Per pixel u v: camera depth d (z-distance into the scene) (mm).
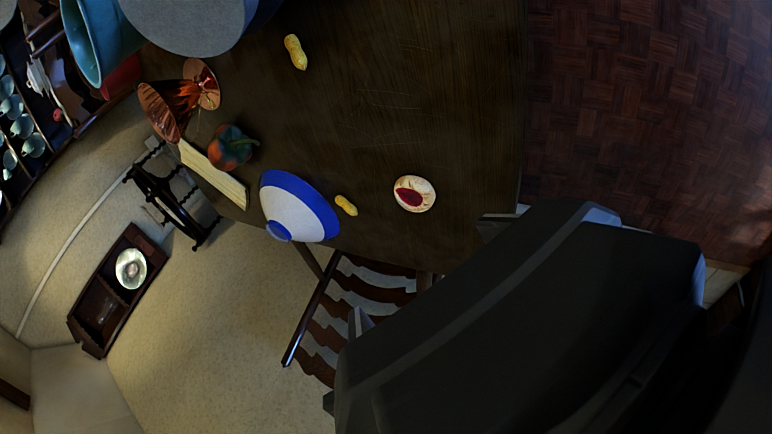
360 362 70
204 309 1172
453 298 72
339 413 63
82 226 1062
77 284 1027
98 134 1069
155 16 118
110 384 859
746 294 527
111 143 1176
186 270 1395
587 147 831
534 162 1005
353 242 528
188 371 941
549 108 809
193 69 325
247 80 312
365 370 65
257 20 162
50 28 351
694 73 378
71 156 916
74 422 465
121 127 1217
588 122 762
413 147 298
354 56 237
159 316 1189
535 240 70
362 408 61
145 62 355
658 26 373
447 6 168
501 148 249
